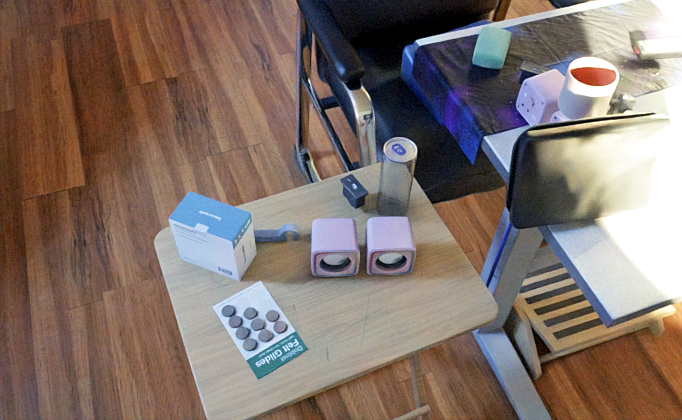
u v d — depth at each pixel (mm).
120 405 1590
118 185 2033
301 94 1860
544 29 1376
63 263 1845
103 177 2051
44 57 2414
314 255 1013
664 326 1772
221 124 2218
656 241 1032
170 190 2026
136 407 1588
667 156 1045
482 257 1899
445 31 1742
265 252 1096
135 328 1723
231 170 2086
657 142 984
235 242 985
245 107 2275
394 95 1570
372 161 1422
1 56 2412
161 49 2462
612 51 1335
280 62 2436
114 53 2439
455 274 1079
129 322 1733
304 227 1132
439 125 1507
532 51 1327
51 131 2173
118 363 1659
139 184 2038
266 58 2448
